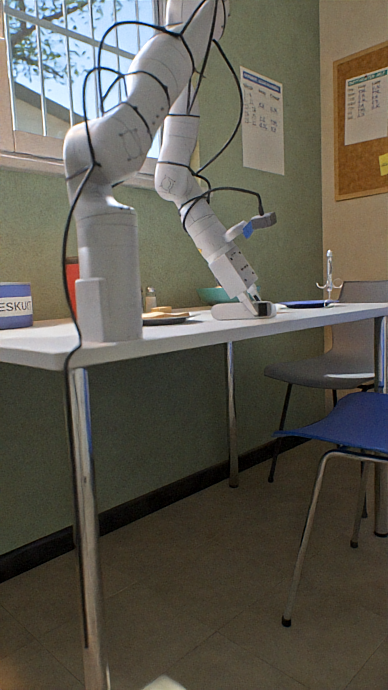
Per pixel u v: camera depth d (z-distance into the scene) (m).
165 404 1.824
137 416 1.733
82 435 0.739
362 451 1.699
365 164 2.325
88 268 0.729
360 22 2.287
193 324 1.016
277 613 1.213
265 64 2.144
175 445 1.871
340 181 2.423
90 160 0.709
